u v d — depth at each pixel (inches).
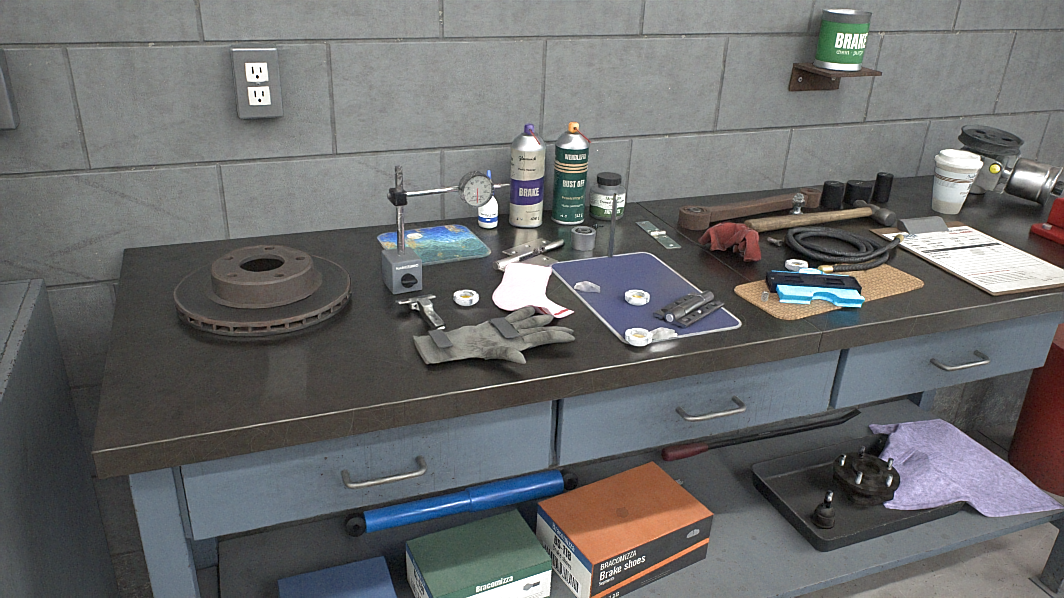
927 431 86.10
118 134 53.83
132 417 38.49
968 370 57.53
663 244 60.78
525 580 61.45
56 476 51.68
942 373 56.63
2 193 52.85
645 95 66.44
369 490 43.40
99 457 36.23
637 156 68.57
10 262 54.74
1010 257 61.00
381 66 58.02
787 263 57.34
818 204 70.26
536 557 61.95
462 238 60.07
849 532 71.56
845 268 56.89
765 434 83.41
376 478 41.73
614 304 51.27
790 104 71.89
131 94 53.11
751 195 72.43
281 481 41.22
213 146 56.25
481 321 48.68
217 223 58.53
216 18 53.02
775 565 67.74
